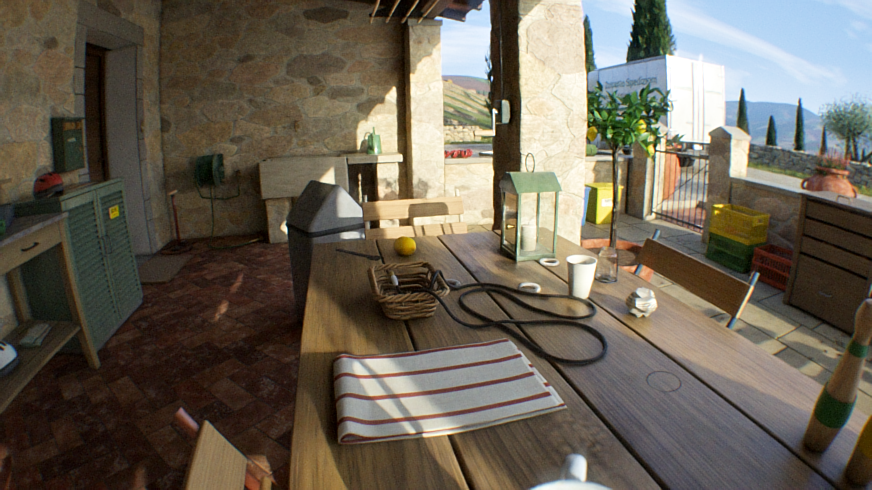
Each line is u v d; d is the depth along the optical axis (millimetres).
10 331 1508
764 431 413
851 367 299
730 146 3334
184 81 4095
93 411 1436
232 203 4525
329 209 2183
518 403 572
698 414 489
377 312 911
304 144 4537
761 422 428
